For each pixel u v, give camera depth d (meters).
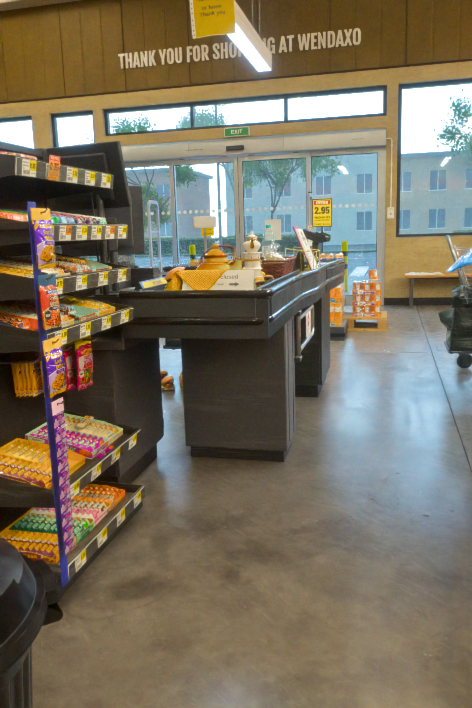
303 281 3.118
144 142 9.250
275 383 2.874
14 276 1.716
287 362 2.890
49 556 1.931
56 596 0.999
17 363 1.887
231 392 2.935
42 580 1.012
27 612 0.924
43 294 1.632
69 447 2.157
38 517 2.182
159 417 3.041
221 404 2.958
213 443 3.007
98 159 2.299
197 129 9.093
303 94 8.646
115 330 2.676
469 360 4.767
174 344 4.636
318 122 8.603
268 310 2.276
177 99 9.011
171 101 9.037
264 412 2.914
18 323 1.827
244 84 8.744
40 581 1.010
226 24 3.157
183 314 2.344
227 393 2.940
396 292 8.785
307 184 8.766
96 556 2.103
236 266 2.507
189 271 2.395
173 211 9.312
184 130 9.142
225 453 3.024
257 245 2.672
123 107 9.254
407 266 8.682
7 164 1.657
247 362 2.887
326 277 3.909
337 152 8.656
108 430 2.351
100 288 2.440
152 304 2.367
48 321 1.651
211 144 8.867
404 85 8.315
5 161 1.657
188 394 2.990
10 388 2.132
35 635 0.914
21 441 2.150
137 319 2.385
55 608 1.042
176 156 9.022
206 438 3.011
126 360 2.647
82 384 2.255
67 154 2.368
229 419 2.963
